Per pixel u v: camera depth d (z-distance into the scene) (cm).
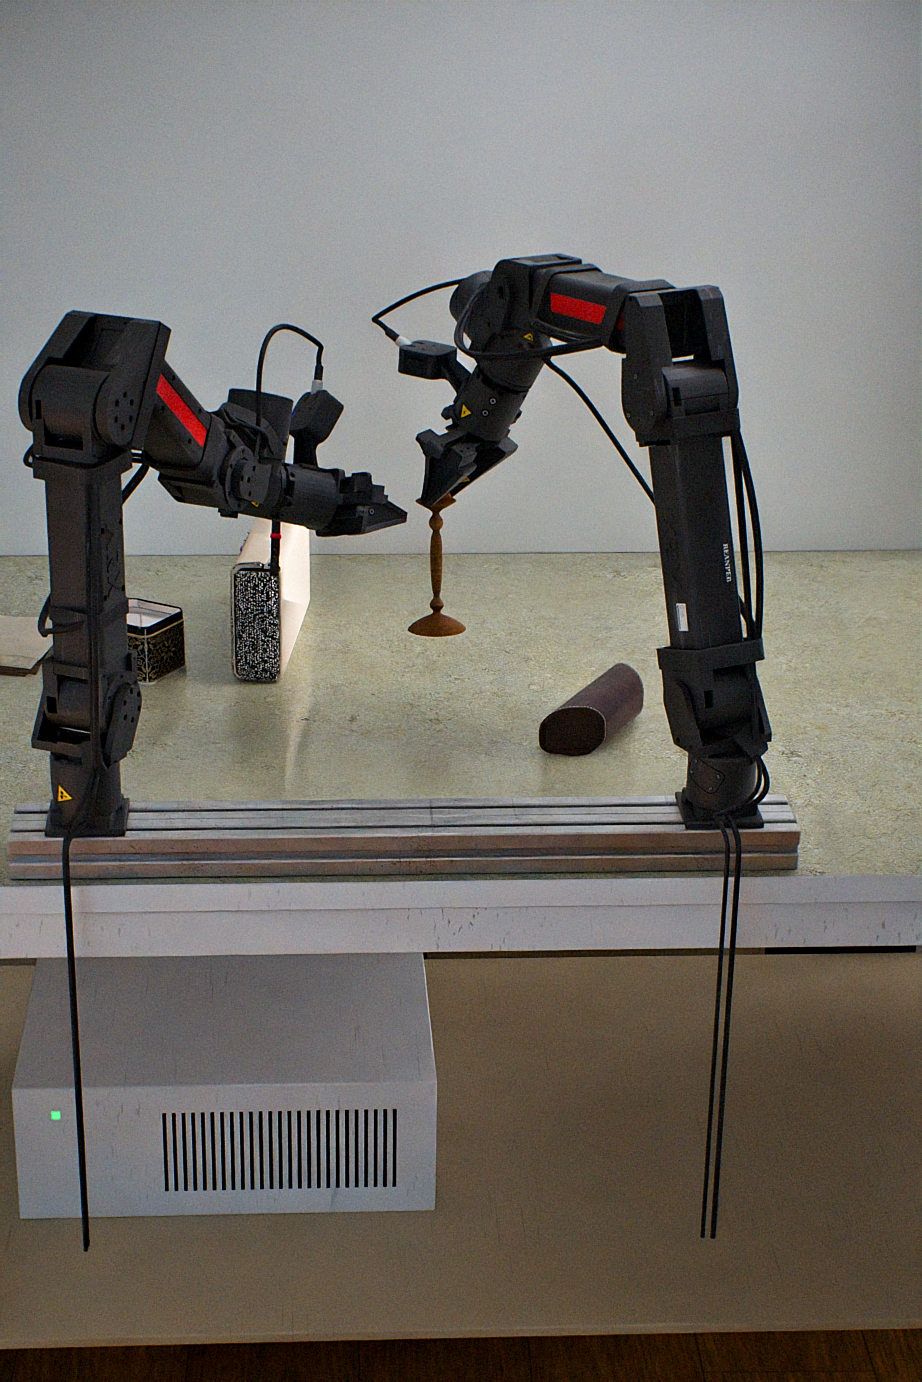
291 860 223.4
